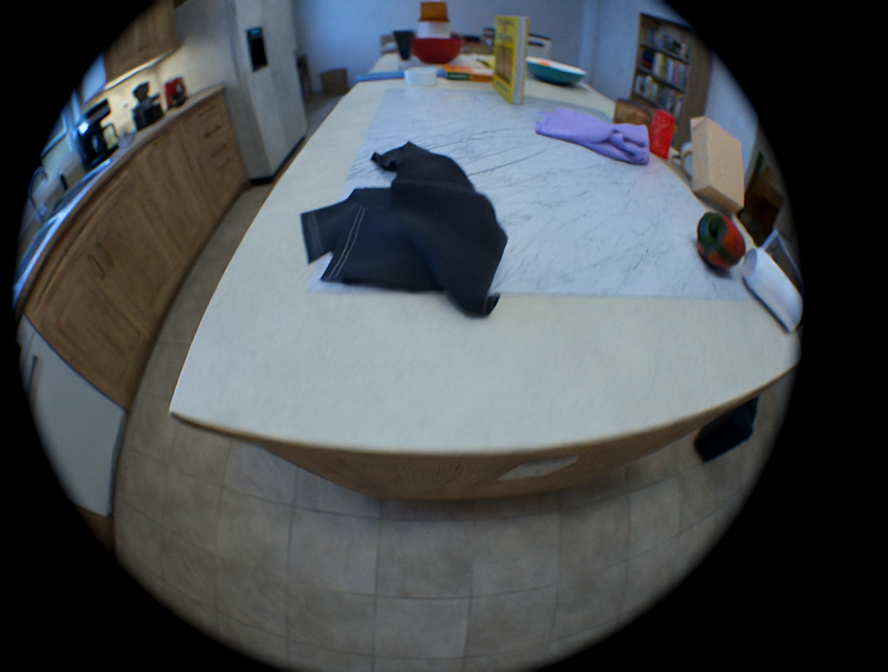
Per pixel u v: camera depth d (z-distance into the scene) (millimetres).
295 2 2876
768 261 201
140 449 934
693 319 232
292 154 2495
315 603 636
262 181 2175
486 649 484
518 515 840
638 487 815
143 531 672
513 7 2904
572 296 258
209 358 229
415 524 848
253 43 1492
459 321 247
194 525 768
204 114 1420
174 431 1019
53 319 563
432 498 816
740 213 1612
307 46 3570
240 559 714
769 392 843
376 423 198
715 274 270
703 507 638
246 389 213
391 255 278
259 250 311
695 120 346
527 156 428
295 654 443
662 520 686
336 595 667
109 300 923
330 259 294
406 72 705
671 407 182
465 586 688
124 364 1000
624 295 255
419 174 332
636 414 185
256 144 1913
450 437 190
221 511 831
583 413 192
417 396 209
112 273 932
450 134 479
